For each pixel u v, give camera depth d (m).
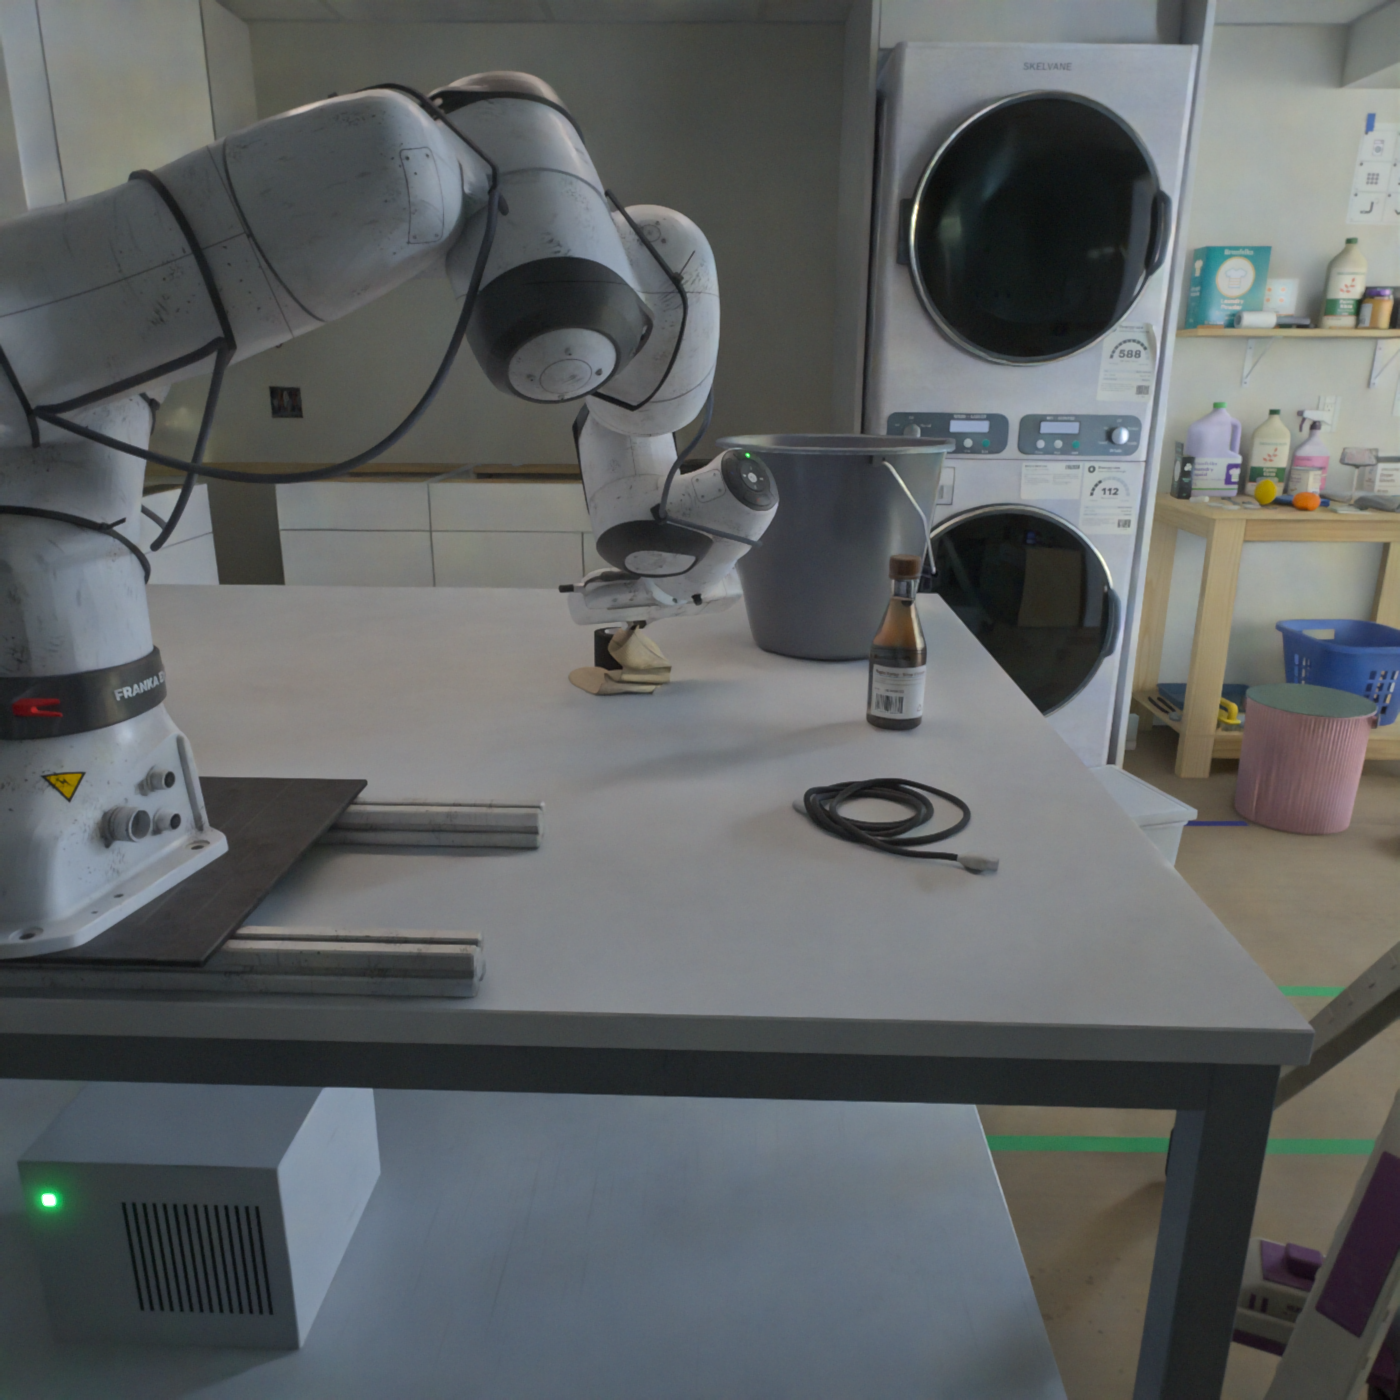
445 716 1.203
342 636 1.556
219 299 0.618
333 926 0.751
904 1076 0.668
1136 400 2.729
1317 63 3.252
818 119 3.309
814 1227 1.273
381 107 0.603
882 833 0.893
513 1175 1.352
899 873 0.835
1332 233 3.385
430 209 0.620
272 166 0.598
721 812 0.948
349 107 0.604
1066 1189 1.661
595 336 0.663
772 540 1.388
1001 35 2.683
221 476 0.628
